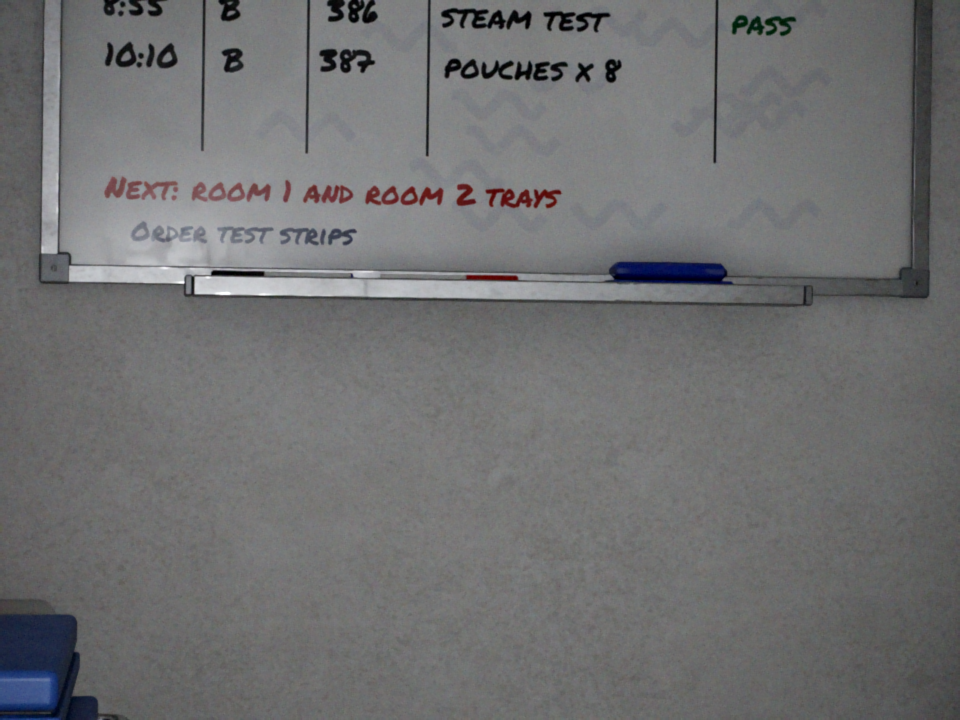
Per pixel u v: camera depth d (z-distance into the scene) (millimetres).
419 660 2488
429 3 2475
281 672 2471
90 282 2432
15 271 2436
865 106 2531
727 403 2525
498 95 2484
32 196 2438
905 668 2550
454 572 2492
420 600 2488
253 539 2467
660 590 2518
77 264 2434
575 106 2494
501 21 2484
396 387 2483
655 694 2518
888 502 2547
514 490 2499
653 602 2517
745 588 2529
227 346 2462
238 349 2464
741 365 2527
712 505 2524
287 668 2472
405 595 2486
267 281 2381
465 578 2493
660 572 2518
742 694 2529
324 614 2476
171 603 2457
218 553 2462
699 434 2522
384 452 2482
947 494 2555
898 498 2548
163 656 2456
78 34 2432
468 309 2492
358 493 2479
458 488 2492
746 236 2517
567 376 2505
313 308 2473
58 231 2428
